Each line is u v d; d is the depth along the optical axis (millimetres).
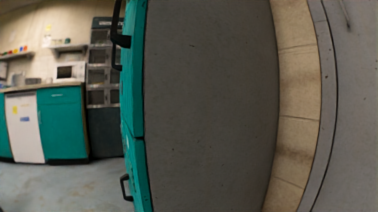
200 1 280
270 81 409
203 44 291
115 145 1626
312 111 340
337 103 277
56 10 1354
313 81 331
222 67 317
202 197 324
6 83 994
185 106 284
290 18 359
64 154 1206
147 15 233
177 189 290
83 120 1355
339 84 256
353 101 218
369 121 169
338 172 245
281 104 442
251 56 361
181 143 286
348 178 209
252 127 381
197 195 316
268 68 401
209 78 304
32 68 1314
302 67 359
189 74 282
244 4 344
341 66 242
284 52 409
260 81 384
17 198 454
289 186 395
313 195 301
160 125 264
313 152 331
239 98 348
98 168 1335
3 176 543
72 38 1592
